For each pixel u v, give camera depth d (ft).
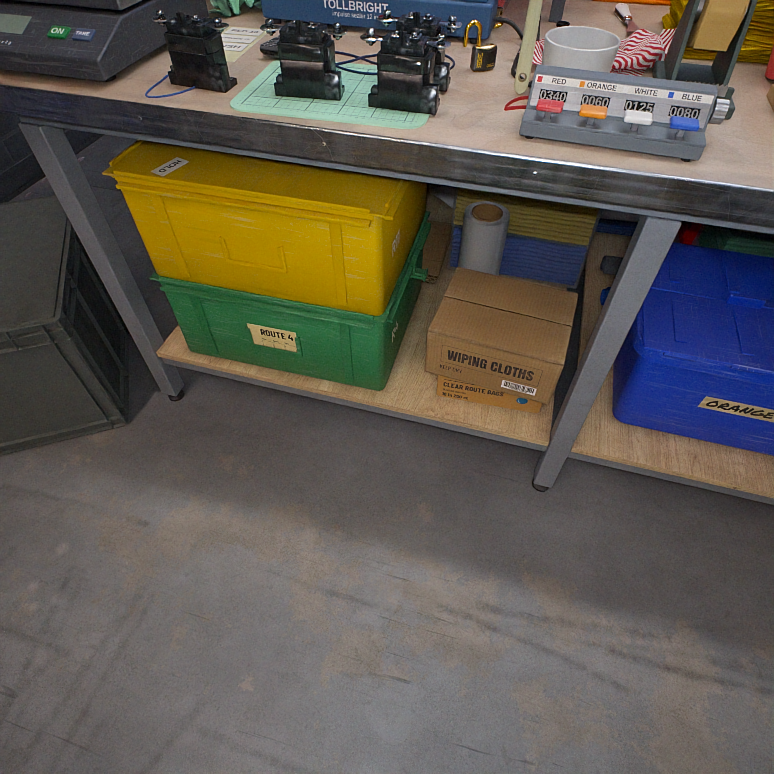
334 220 3.094
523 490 4.566
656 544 4.253
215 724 3.437
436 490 4.562
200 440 4.888
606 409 4.234
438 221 5.985
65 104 2.645
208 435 4.925
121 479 4.616
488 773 3.277
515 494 4.541
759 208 2.099
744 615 3.899
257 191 3.129
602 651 3.734
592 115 2.174
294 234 3.325
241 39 3.138
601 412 4.214
